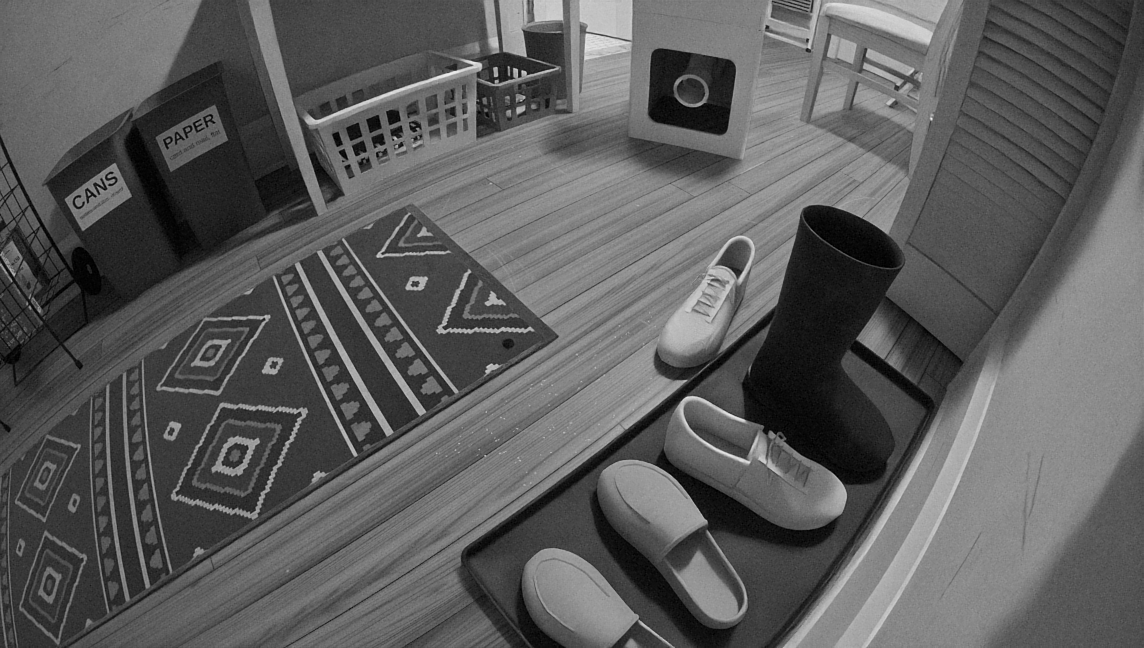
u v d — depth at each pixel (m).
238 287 0.968
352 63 1.361
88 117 0.795
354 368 0.792
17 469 0.565
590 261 0.976
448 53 1.565
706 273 0.818
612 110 1.532
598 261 0.975
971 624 0.186
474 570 0.563
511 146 1.350
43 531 0.488
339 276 0.964
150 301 0.958
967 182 0.612
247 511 0.600
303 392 0.757
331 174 1.242
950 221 0.678
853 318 0.514
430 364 0.796
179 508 0.587
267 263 1.023
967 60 0.497
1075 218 0.393
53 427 0.663
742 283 0.808
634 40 1.146
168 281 1.009
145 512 0.571
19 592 0.374
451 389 0.761
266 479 0.640
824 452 0.648
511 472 0.668
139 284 0.962
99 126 0.842
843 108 1.693
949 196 0.663
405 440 0.703
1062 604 0.112
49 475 0.578
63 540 0.491
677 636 0.499
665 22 1.075
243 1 0.904
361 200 1.185
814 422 0.645
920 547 0.371
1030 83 0.421
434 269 0.964
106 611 0.429
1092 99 0.324
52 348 0.850
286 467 0.657
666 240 1.021
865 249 0.529
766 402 0.711
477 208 1.123
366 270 0.973
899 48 1.065
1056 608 0.115
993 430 0.395
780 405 0.690
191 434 0.688
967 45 0.482
